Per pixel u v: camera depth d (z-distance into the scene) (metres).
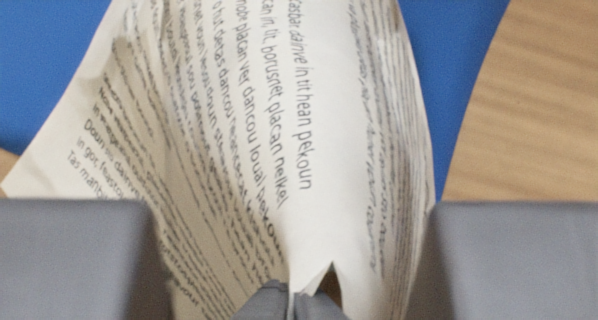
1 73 0.311
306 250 0.140
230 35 0.195
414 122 0.247
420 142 0.252
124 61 0.254
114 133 0.266
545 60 0.311
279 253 0.152
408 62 0.264
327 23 0.199
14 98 0.311
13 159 0.314
